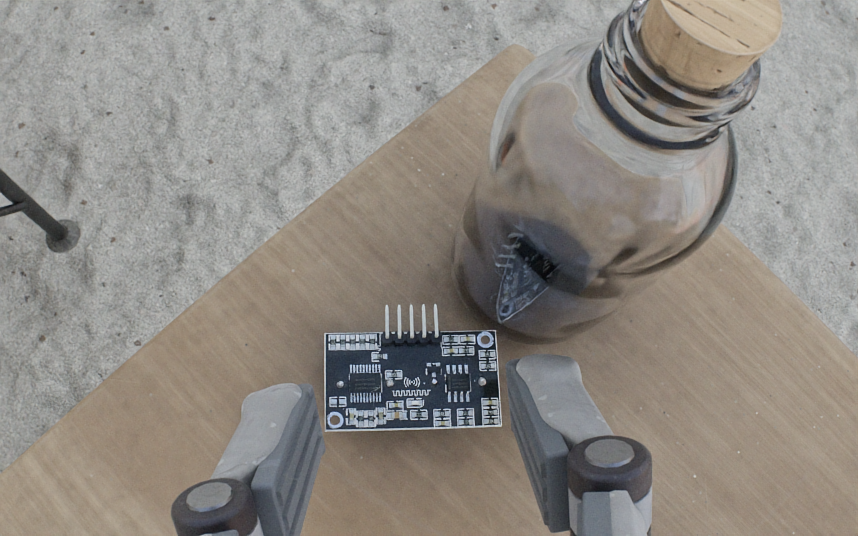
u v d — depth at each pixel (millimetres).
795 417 160
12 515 137
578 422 103
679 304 167
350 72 1033
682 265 170
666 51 73
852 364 165
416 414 140
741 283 170
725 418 158
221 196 953
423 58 1052
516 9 1099
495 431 153
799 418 160
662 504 151
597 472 89
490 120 178
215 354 153
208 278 914
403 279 163
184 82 1006
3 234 907
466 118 178
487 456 151
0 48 1003
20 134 958
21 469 141
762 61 1114
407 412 140
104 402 148
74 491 141
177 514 90
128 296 896
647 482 90
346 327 158
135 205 938
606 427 103
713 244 173
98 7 1040
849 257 1008
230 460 105
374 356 143
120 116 980
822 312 973
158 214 937
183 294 904
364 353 143
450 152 174
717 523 150
